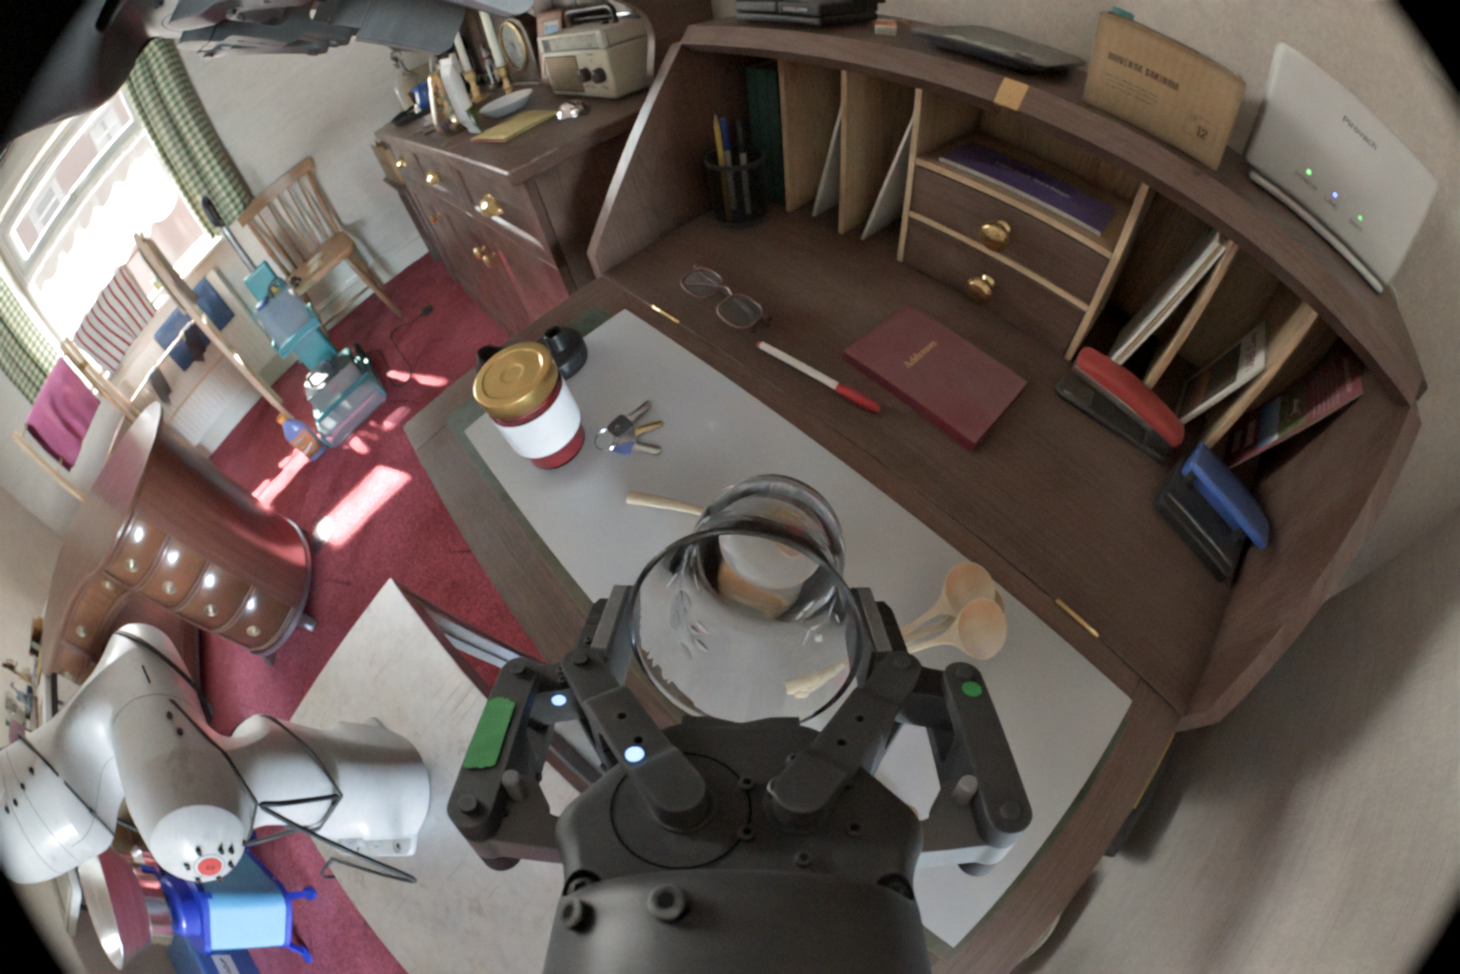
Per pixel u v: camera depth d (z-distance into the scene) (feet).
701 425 1.556
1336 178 0.451
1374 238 0.428
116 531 1.714
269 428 5.628
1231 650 0.917
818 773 0.327
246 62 2.587
